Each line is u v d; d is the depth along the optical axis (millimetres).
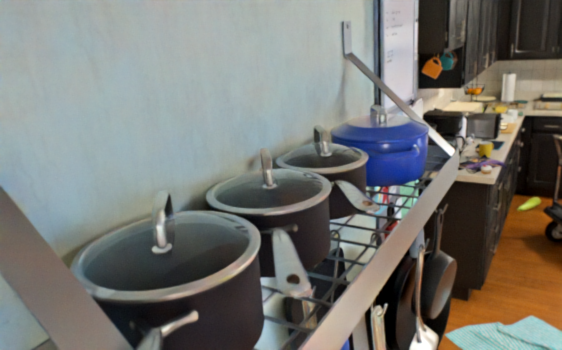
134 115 535
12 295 433
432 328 1234
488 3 3878
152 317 378
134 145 539
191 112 616
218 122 667
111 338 343
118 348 341
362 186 736
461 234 3061
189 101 611
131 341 388
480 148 3247
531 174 4697
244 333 428
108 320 351
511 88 4957
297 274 372
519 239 3970
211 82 645
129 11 514
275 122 800
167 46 568
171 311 379
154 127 563
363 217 1225
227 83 675
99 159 500
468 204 2975
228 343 414
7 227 355
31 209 441
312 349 445
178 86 591
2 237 348
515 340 2776
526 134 4624
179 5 578
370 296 579
